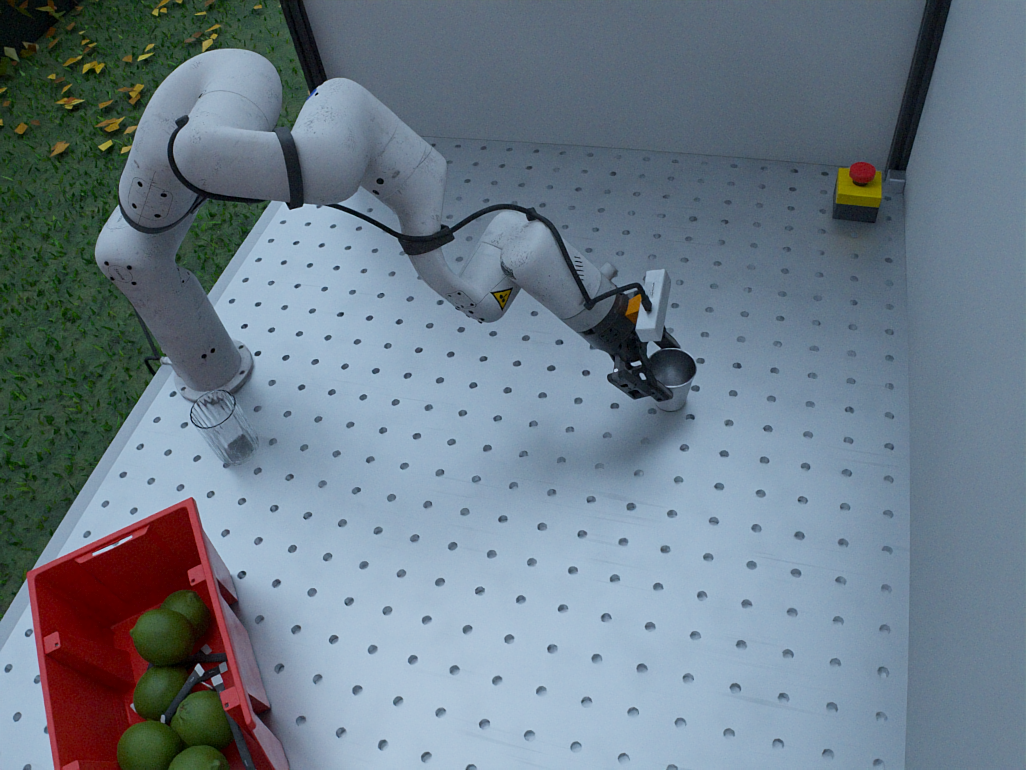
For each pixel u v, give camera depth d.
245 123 0.812
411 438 1.141
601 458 1.081
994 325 0.741
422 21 1.388
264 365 1.263
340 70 1.517
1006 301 0.714
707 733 0.850
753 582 0.947
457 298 0.962
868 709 0.841
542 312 1.257
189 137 0.786
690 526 1.003
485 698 0.904
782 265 1.255
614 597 0.959
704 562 0.971
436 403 1.173
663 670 0.898
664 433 1.092
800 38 1.227
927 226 1.100
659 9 1.256
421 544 1.035
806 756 0.821
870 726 0.830
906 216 1.269
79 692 0.857
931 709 0.747
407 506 1.073
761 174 1.395
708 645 0.908
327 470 1.125
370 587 1.007
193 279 1.120
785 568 0.953
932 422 0.929
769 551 0.969
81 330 2.479
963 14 1.006
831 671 0.871
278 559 1.047
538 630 0.946
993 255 0.772
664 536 0.999
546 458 1.092
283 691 0.936
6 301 2.624
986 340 0.761
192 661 0.953
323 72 1.522
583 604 0.958
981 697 0.621
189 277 1.107
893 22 1.164
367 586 1.008
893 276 1.213
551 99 1.445
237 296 1.371
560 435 1.112
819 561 0.952
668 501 1.028
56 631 0.877
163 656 0.883
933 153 1.114
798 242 1.282
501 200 1.437
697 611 0.935
